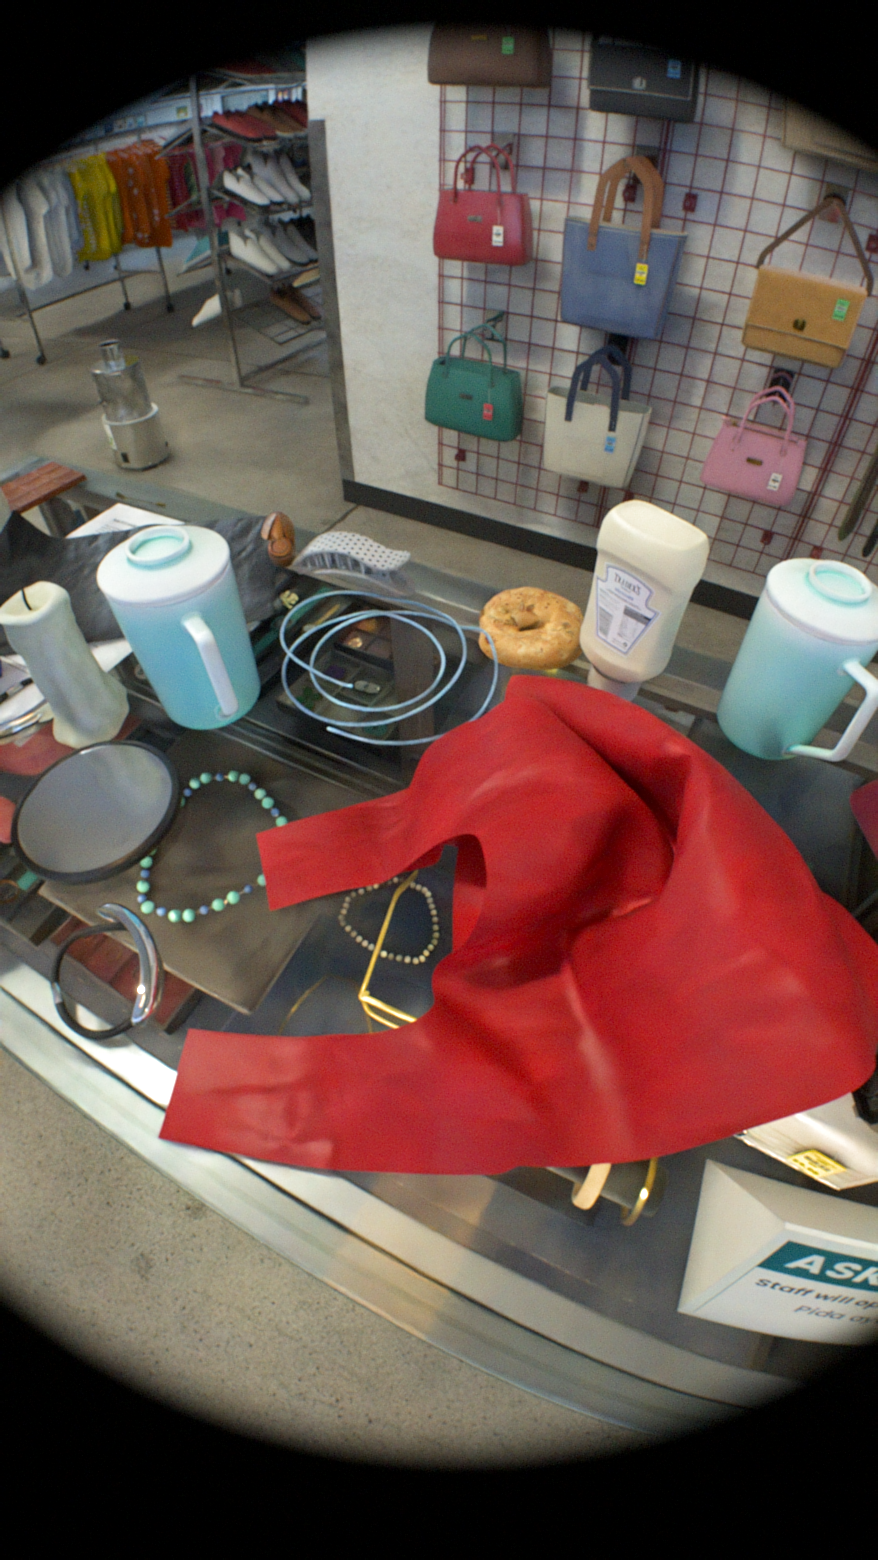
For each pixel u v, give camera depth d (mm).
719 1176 267
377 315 1959
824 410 1560
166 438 2968
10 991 339
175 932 559
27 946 757
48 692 413
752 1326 237
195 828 631
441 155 1539
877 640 365
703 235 1431
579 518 2162
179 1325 893
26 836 386
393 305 1913
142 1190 1029
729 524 1938
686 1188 613
